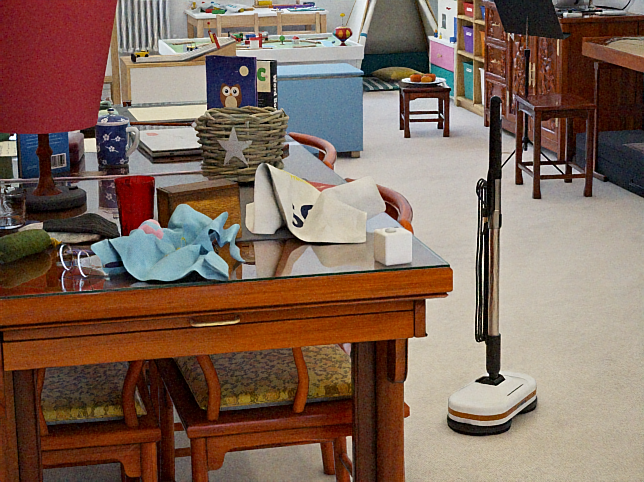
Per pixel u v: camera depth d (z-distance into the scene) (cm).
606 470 400.7
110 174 369.3
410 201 729.6
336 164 824.6
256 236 300.0
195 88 813.7
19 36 311.0
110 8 321.3
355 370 305.4
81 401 317.7
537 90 847.1
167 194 290.3
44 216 325.0
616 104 819.7
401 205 332.6
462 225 678.7
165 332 272.1
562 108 720.9
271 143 346.4
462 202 725.6
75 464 368.3
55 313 263.4
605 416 440.0
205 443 317.5
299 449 418.7
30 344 267.2
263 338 276.4
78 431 311.7
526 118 785.1
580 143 800.2
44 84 315.8
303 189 315.2
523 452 413.9
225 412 321.9
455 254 627.8
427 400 455.7
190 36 1127.3
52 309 263.1
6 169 377.8
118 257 273.1
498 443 420.7
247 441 320.4
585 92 814.3
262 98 404.5
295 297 272.3
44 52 313.0
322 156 412.6
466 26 1004.0
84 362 270.1
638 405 448.6
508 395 432.7
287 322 276.7
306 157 386.9
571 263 610.6
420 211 707.9
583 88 813.5
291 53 935.5
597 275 592.0
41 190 332.2
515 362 489.4
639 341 508.9
